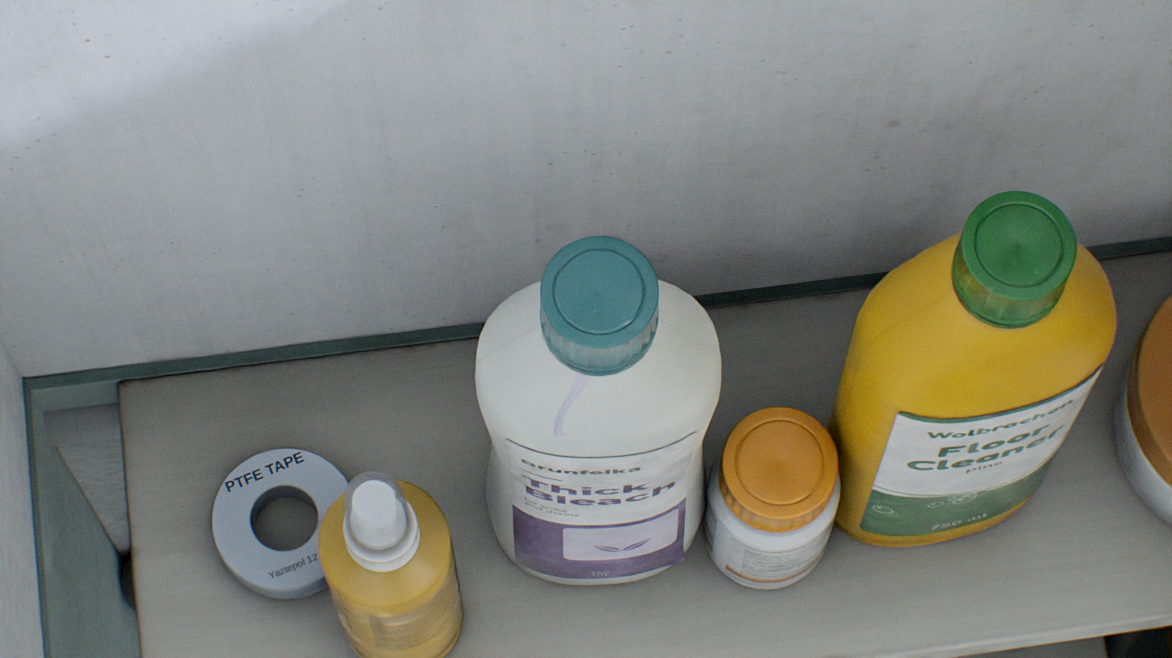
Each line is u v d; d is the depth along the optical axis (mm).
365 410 1115
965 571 1093
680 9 873
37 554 1081
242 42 854
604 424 905
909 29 909
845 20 896
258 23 844
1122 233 1116
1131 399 1061
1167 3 915
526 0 854
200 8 829
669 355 896
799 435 1015
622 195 1010
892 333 921
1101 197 1075
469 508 1102
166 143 916
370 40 865
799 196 1034
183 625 1086
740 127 967
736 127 966
